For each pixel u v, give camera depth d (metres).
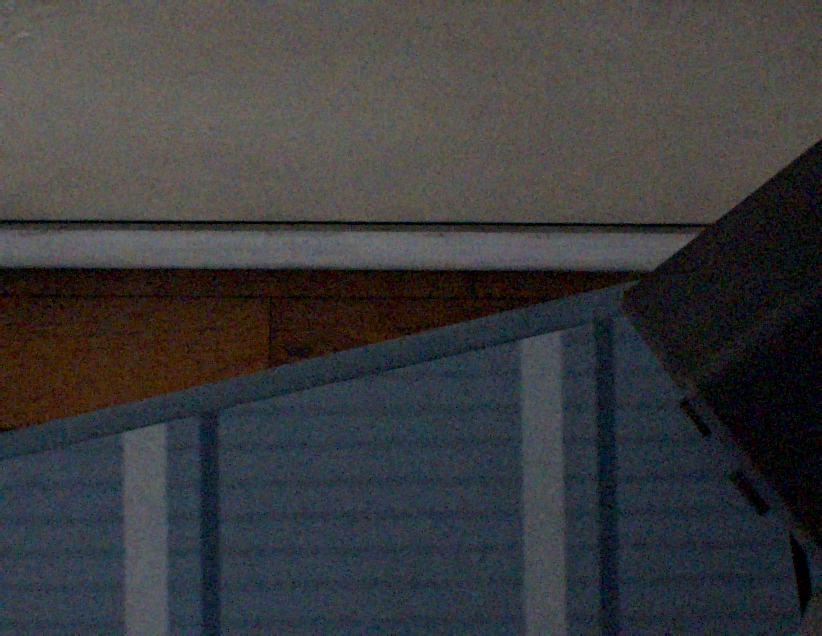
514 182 1.133
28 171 1.111
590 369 0.534
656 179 1.114
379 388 0.536
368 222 1.320
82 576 0.537
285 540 0.535
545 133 0.970
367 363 0.538
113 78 0.844
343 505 0.535
